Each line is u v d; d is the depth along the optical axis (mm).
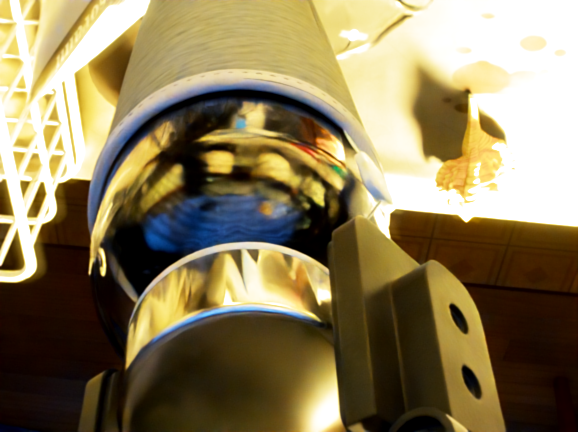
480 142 563
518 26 518
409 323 133
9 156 462
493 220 1687
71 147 582
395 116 568
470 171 554
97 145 603
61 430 2293
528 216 617
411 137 578
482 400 129
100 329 1999
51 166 609
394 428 117
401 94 556
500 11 512
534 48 526
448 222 1699
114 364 2085
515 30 520
